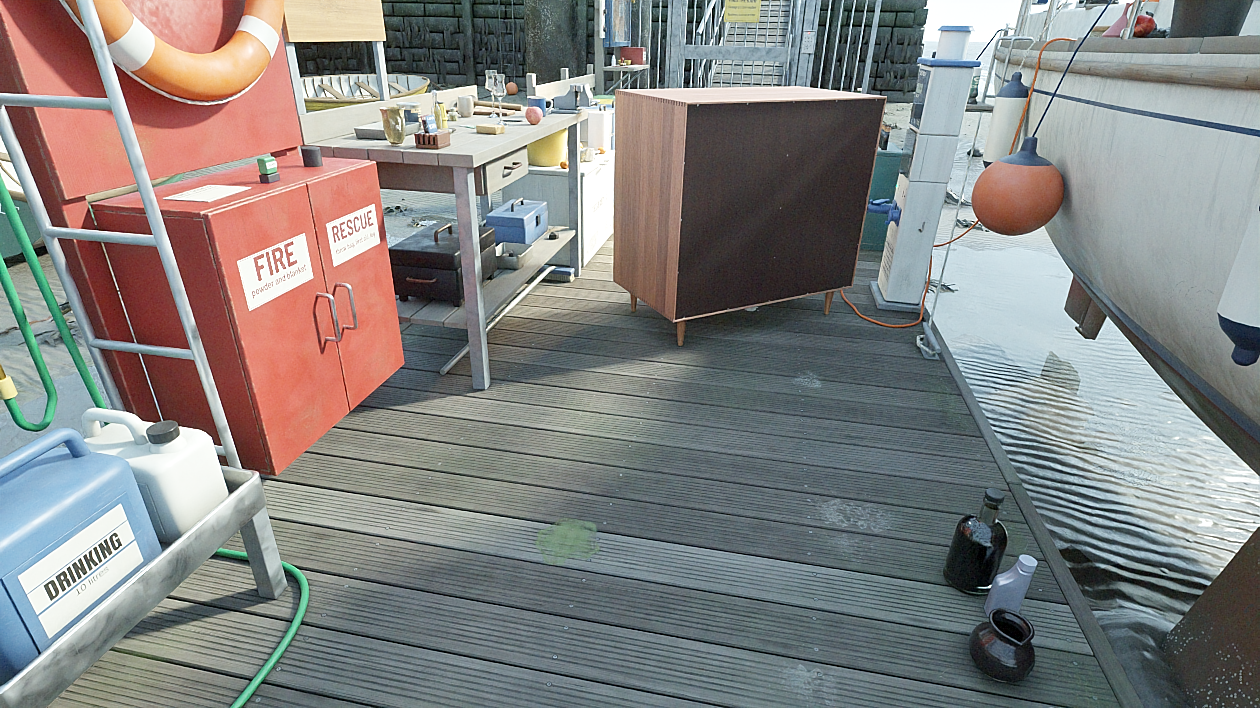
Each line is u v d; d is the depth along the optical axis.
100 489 1.094
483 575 1.619
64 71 1.346
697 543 1.737
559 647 1.435
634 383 2.519
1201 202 1.742
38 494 1.048
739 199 2.603
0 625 0.970
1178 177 1.842
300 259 1.690
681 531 1.777
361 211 1.927
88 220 1.445
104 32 1.332
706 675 1.381
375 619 1.492
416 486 1.925
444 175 2.269
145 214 1.427
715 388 2.498
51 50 1.317
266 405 1.626
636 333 2.937
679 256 2.577
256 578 1.515
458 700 1.317
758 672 1.390
